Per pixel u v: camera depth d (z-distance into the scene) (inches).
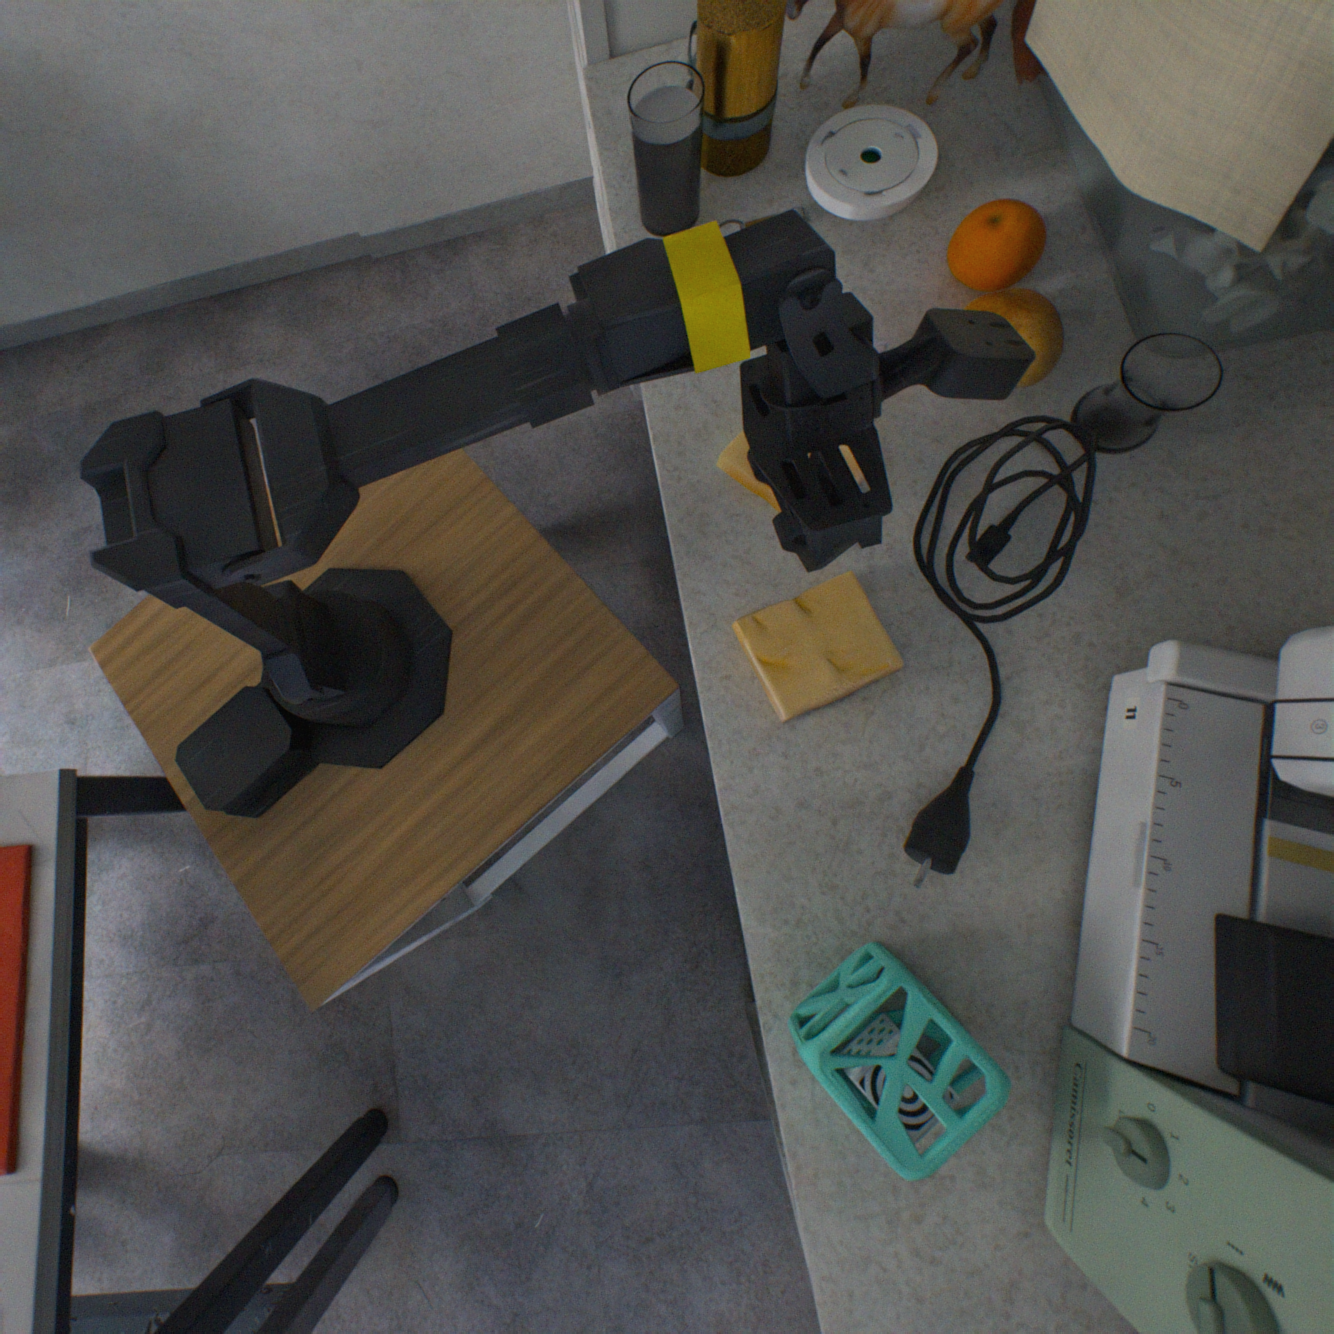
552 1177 48.23
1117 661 23.18
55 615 65.52
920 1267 20.63
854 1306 20.70
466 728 30.45
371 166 58.63
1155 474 24.24
